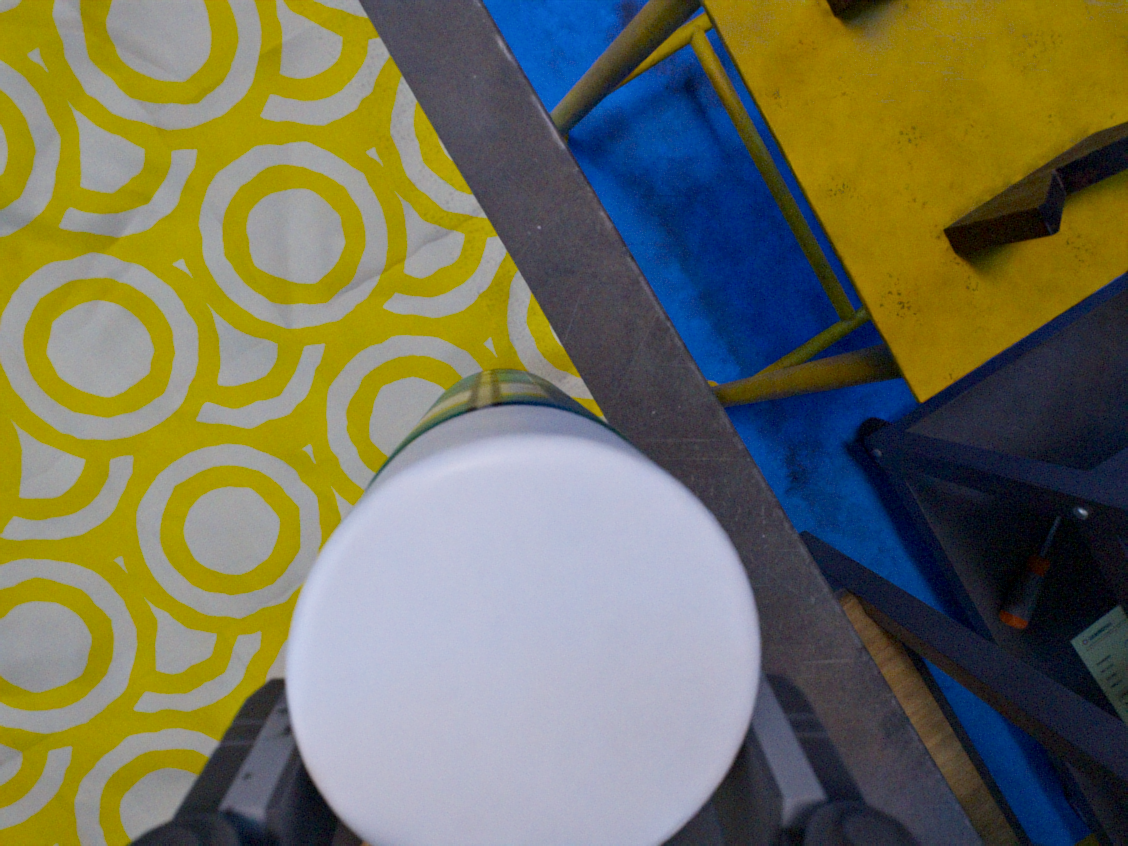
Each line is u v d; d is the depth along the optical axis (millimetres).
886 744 310
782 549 295
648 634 94
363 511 88
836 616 301
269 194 257
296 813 90
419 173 262
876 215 572
